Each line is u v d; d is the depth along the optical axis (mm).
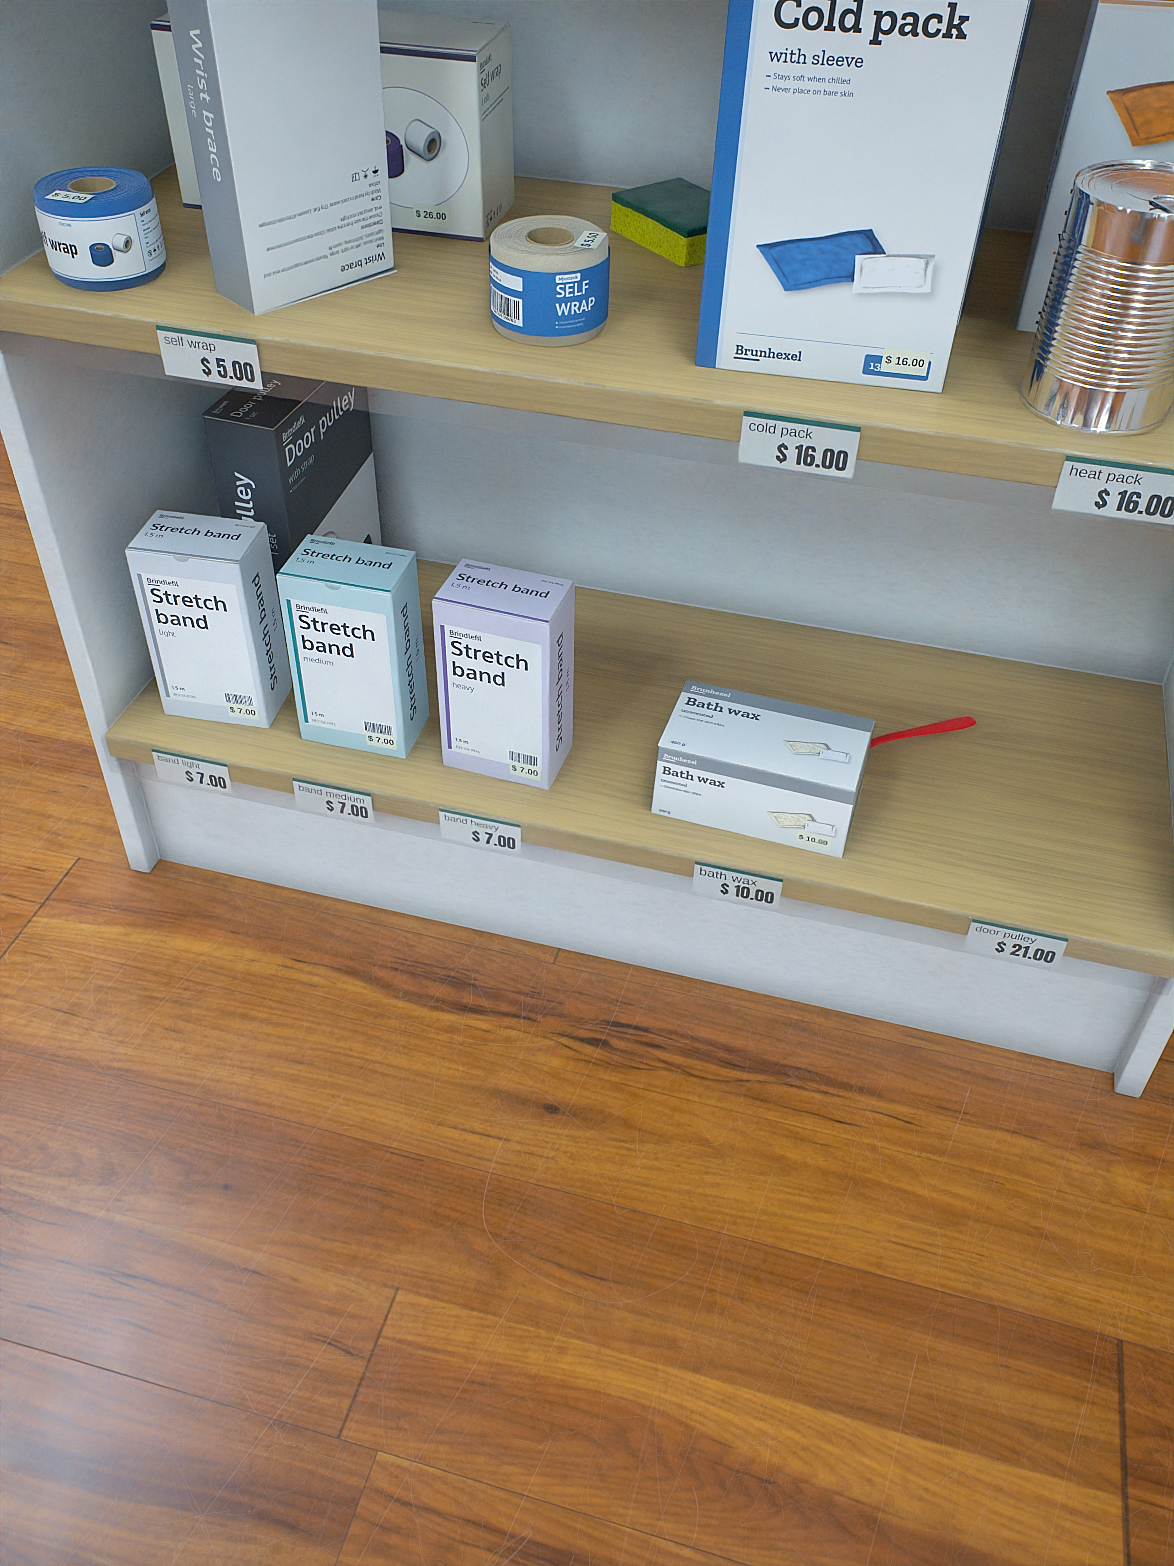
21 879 1137
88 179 809
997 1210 925
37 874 1142
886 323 712
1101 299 659
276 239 773
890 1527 776
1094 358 676
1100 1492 793
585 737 1040
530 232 761
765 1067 1008
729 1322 863
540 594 918
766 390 731
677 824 970
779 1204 925
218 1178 932
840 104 650
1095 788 1006
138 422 997
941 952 977
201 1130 960
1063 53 839
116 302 799
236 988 1055
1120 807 991
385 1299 870
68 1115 968
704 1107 981
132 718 1047
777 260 703
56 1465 794
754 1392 830
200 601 969
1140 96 702
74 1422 811
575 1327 858
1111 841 965
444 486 1165
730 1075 1002
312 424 1034
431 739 1034
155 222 810
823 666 1112
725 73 652
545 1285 878
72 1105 974
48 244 800
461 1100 982
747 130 666
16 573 1474
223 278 795
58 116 849
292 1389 827
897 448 710
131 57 909
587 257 739
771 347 734
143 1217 910
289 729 1040
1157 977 937
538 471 1130
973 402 724
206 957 1077
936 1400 829
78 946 1084
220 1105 975
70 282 809
